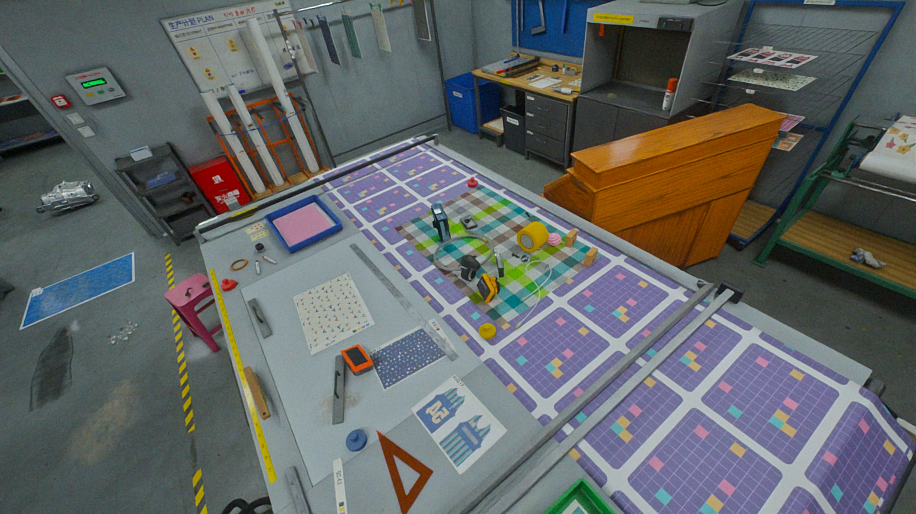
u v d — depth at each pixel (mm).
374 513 1113
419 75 4934
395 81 4783
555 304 1628
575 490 1082
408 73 4831
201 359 2752
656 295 1602
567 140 3778
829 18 2359
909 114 2280
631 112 3056
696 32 2474
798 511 1001
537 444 1161
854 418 1154
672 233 2531
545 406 1295
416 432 1279
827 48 2430
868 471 1100
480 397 1348
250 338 1684
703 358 1361
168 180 3666
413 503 1121
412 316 1669
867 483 1084
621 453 1157
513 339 1518
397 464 1209
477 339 1538
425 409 1337
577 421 1245
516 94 4187
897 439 1164
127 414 2475
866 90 2378
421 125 5330
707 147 2086
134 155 3425
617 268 1747
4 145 6620
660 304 1564
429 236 2096
